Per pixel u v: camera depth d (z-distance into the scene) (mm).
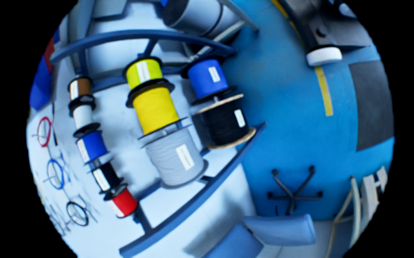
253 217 500
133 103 317
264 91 643
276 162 754
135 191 401
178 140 328
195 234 540
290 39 395
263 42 507
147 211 408
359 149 251
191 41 374
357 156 267
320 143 488
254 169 917
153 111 309
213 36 535
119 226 275
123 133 419
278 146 707
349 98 270
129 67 282
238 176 943
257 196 1007
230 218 788
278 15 349
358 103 221
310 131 522
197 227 567
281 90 569
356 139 272
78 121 160
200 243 539
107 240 181
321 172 510
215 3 360
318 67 360
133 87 279
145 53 320
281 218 359
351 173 305
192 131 694
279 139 686
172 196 523
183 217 225
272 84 592
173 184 329
